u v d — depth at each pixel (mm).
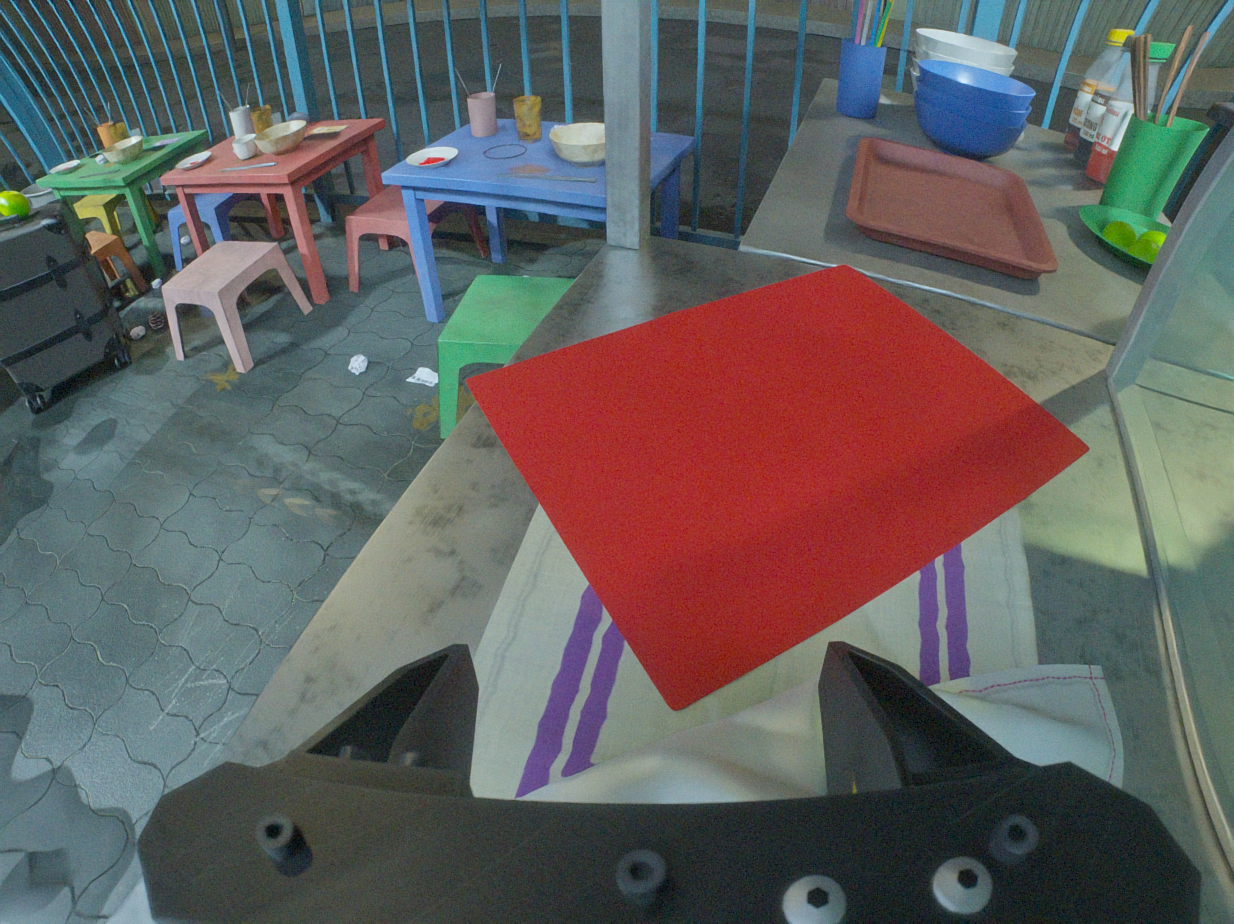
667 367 372
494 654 250
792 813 62
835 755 120
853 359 375
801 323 401
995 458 316
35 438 1586
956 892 50
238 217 2581
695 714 231
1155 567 257
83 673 1062
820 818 61
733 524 291
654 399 353
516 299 1460
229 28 6886
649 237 485
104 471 1475
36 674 1052
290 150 1752
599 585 270
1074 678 226
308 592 1223
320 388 1669
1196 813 184
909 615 255
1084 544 274
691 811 63
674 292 429
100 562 1263
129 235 2633
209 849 57
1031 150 885
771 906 53
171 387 1714
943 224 642
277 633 1155
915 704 112
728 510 297
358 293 2004
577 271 2035
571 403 352
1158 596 248
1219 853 176
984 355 380
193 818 60
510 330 1375
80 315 1614
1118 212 677
